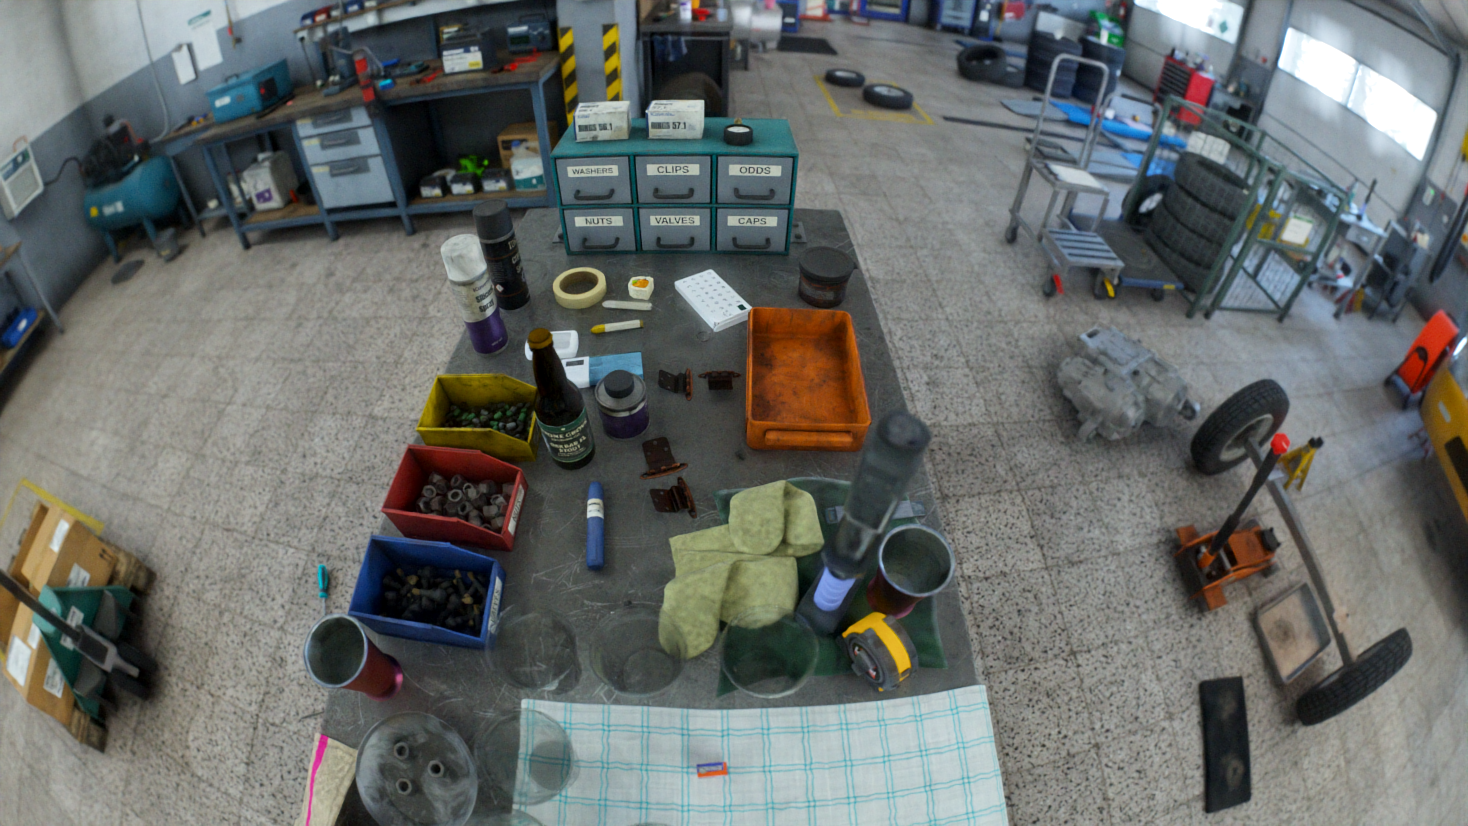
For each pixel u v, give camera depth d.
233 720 0.881
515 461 0.737
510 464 0.674
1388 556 1.126
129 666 0.762
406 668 0.496
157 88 2.365
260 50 2.432
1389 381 1.952
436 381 0.748
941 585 0.508
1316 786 0.595
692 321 0.977
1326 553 1.257
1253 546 1.267
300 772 0.844
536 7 2.574
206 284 2.468
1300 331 2.401
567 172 1.000
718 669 0.536
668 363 0.896
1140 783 0.872
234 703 0.922
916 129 4.211
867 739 0.471
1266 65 4.983
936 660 0.536
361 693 0.460
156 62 2.225
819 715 0.494
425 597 0.533
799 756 0.460
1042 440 1.816
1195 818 0.728
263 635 1.115
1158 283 2.339
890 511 0.365
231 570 1.244
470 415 0.767
